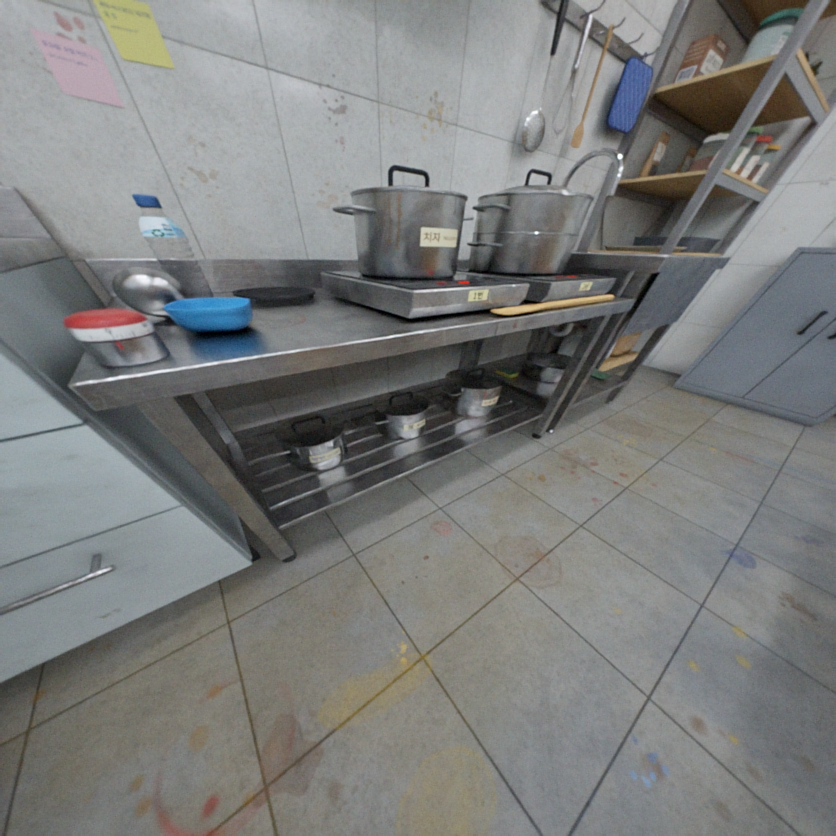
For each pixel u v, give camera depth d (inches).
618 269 32.34
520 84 32.09
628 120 41.22
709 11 38.95
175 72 19.91
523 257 27.71
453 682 21.46
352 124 26.61
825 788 17.61
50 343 12.43
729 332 57.57
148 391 11.54
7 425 10.55
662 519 35.05
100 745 18.36
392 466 33.81
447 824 16.18
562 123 37.75
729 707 20.66
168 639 23.32
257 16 20.26
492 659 22.72
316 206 29.09
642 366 81.74
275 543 25.68
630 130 42.64
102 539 15.69
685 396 65.33
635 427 53.25
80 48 17.59
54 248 20.17
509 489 38.77
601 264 33.37
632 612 25.93
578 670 22.25
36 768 17.51
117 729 18.98
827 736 19.53
